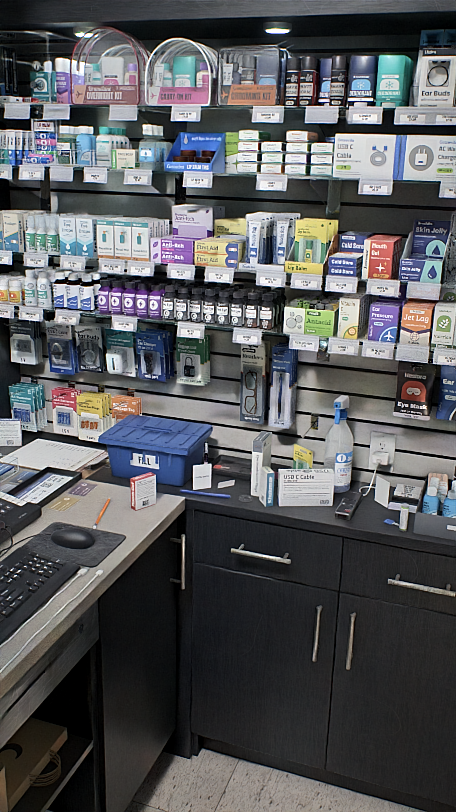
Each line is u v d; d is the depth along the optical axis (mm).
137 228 2033
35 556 1786
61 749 1886
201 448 2354
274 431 2393
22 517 1970
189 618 2305
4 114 2169
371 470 2323
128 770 2107
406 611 2060
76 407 2535
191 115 1878
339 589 2131
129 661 2017
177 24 1891
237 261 1967
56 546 1880
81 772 1963
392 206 2088
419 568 2012
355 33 1951
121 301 2120
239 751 2462
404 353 2177
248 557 2176
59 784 1782
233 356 2367
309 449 2356
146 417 2429
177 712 2423
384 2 1665
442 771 2163
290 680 2247
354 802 2317
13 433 2515
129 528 1989
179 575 2273
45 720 1954
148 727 2208
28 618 1596
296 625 2187
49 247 2137
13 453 2459
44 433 2651
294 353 2224
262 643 2243
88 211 2377
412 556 2009
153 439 2235
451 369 2096
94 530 1965
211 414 2434
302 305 2034
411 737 2165
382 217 2092
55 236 2129
